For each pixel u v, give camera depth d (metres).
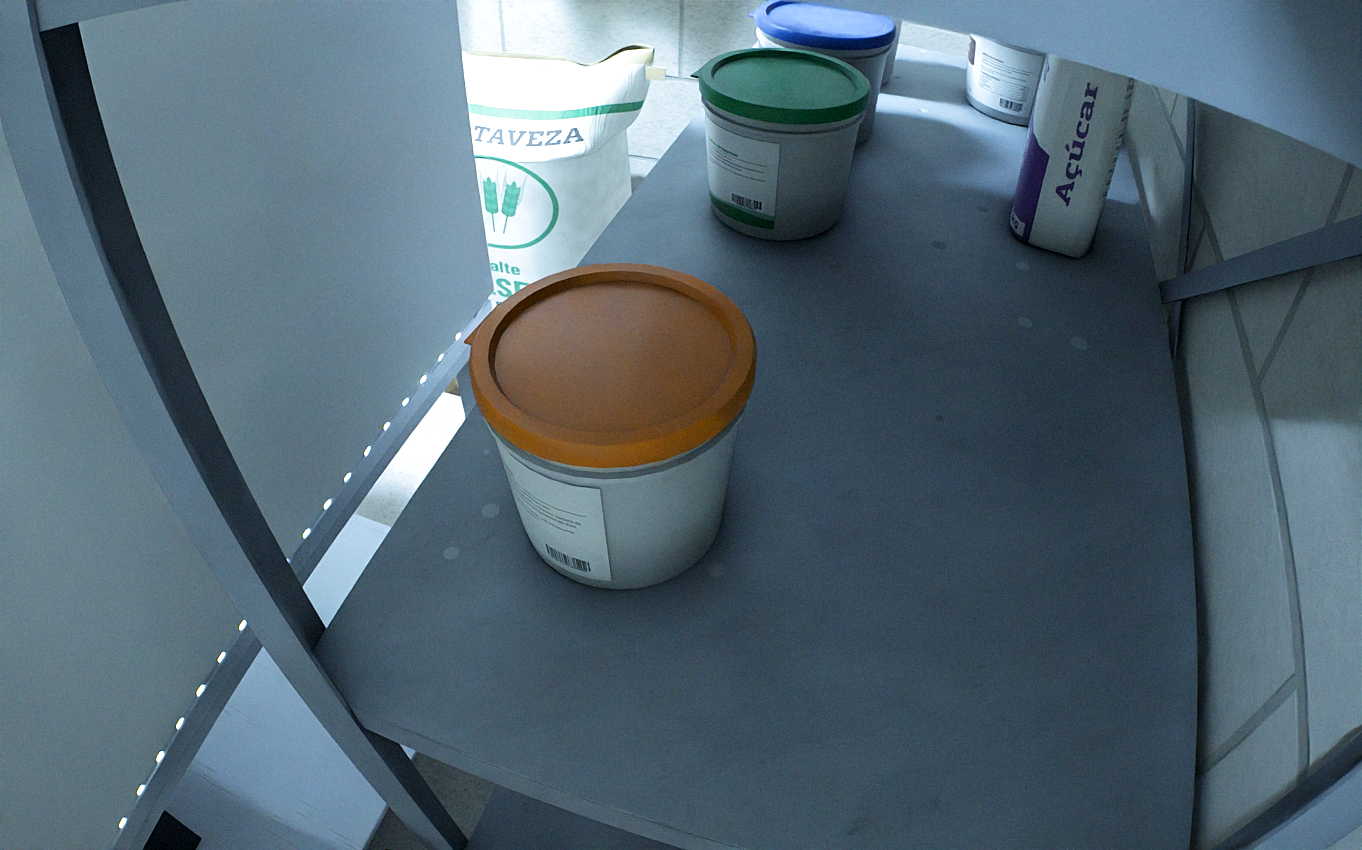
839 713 0.384
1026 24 0.094
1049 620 0.417
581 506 0.372
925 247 0.650
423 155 0.694
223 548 0.293
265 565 0.351
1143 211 0.768
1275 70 0.083
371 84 0.593
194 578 0.538
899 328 0.578
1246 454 0.426
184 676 0.539
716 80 0.597
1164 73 0.091
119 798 0.469
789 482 0.482
